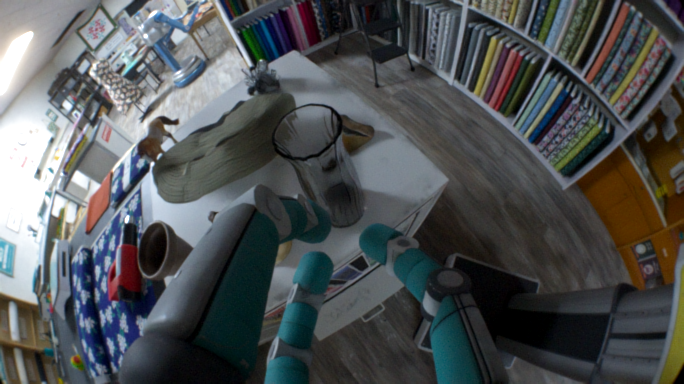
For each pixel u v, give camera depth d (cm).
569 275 84.1
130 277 35.9
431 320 7.0
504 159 130.2
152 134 42.2
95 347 27.9
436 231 121.0
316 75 54.2
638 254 50.2
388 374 90.2
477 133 143.1
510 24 82.0
